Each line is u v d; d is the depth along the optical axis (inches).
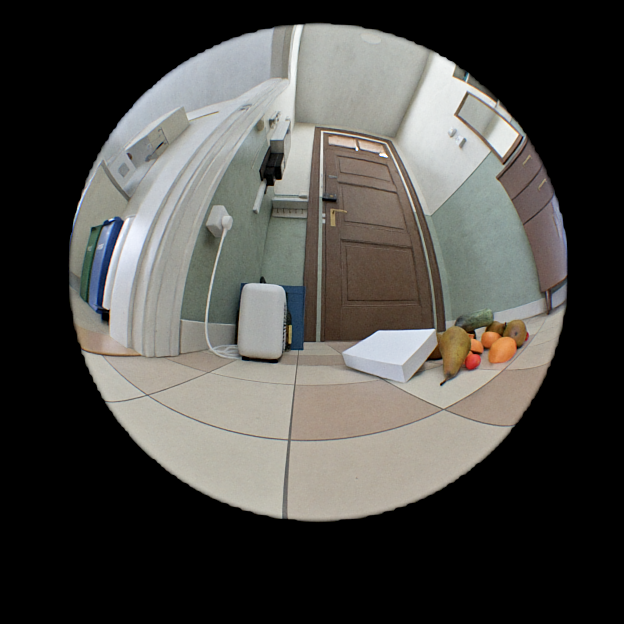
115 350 4.58
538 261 11.52
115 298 7.29
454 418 3.32
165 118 26.63
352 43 22.04
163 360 8.32
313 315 44.99
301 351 25.83
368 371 12.17
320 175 62.75
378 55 28.06
